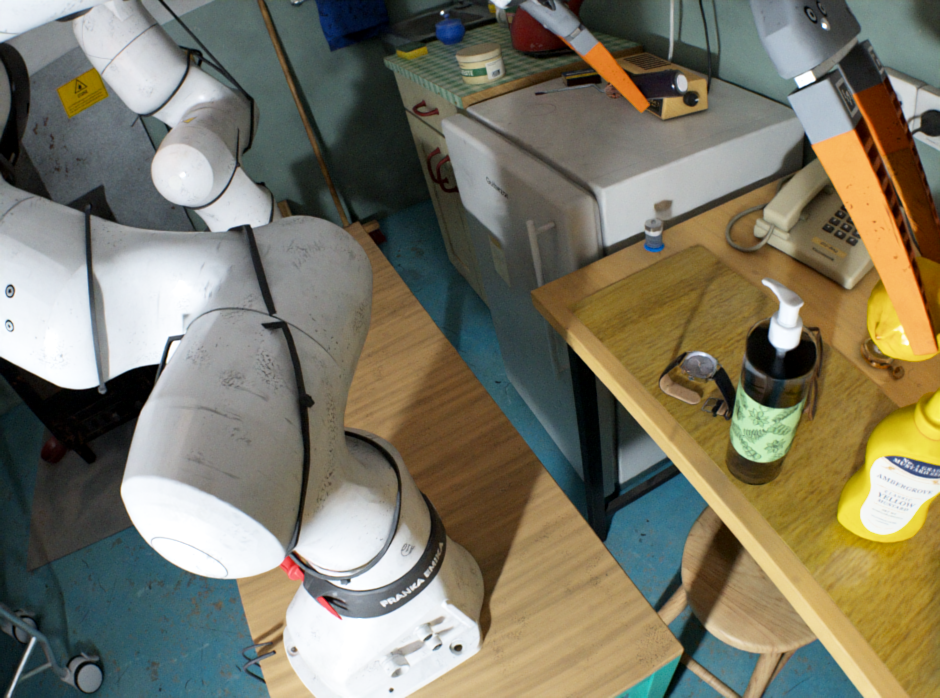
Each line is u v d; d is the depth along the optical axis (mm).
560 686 464
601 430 1160
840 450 524
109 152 1911
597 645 485
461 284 2138
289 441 276
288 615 503
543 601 532
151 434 253
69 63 1633
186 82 690
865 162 183
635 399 648
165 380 277
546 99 1124
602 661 472
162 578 1454
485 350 1861
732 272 761
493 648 506
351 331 352
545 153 940
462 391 762
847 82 235
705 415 606
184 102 722
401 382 798
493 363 1811
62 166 1842
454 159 1203
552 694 459
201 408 258
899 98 655
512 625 520
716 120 924
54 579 1497
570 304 789
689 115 955
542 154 947
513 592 546
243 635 1288
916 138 687
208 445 249
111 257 289
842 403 564
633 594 514
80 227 291
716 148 856
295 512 276
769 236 763
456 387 769
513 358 1511
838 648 387
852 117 179
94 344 289
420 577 447
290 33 1988
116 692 1181
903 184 240
